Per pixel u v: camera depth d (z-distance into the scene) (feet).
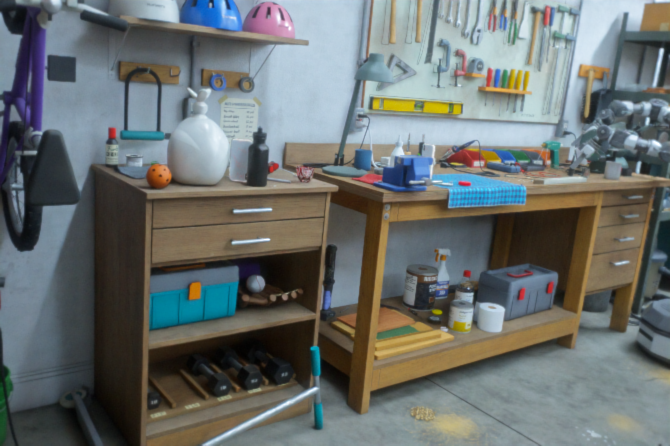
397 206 7.700
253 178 6.852
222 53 8.094
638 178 11.067
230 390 7.796
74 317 7.748
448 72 10.457
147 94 7.646
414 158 7.311
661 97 12.438
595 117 13.200
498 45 11.020
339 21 9.033
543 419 8.486
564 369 10.124
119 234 6.878
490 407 8.681
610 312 13.105
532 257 11.602
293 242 7.345
